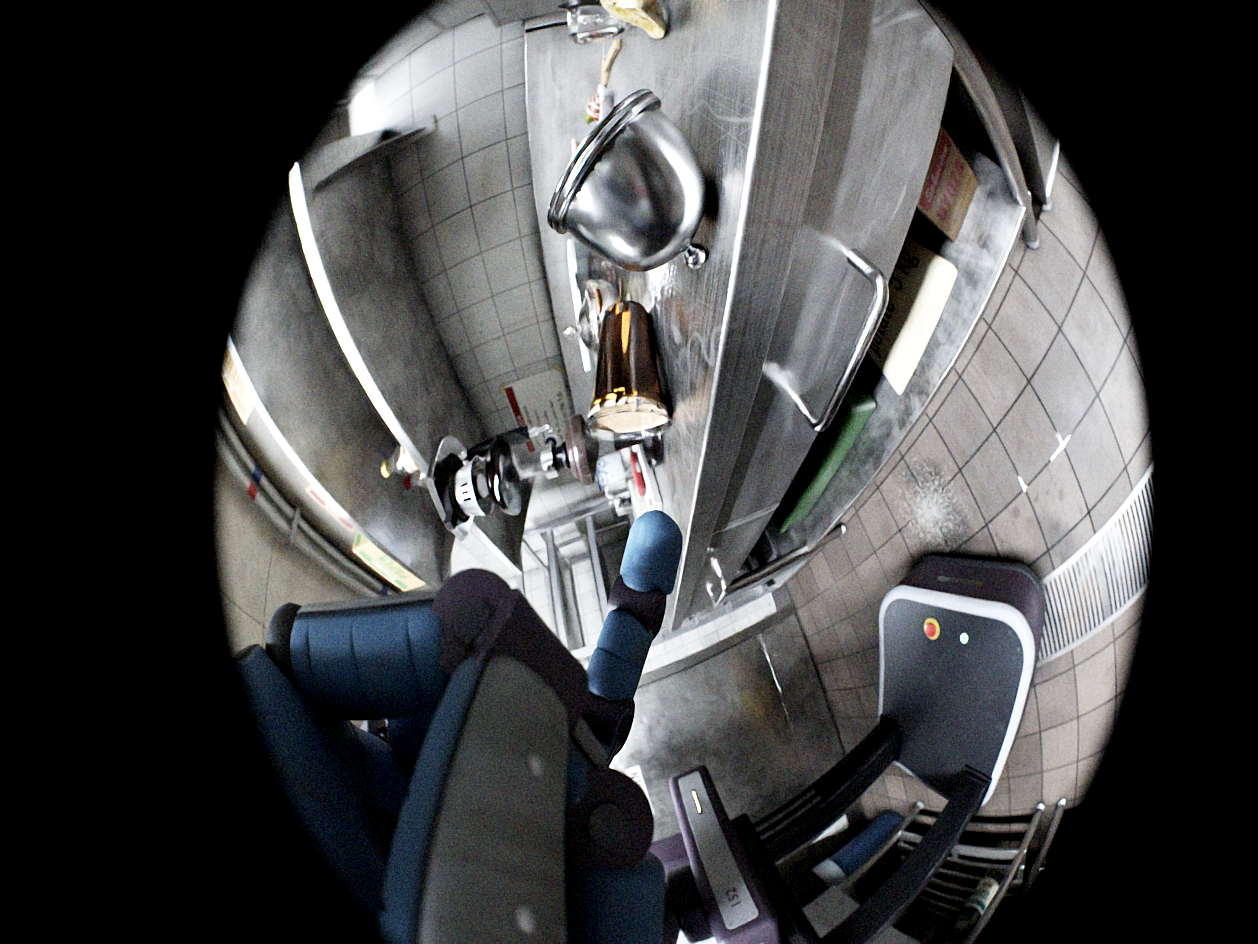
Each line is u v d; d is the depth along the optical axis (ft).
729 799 3.501
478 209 1.159
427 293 1.332
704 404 0.663
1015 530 1.178
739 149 0.275
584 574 5.084
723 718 4.151
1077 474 0.523
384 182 0.510
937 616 1.484
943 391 1.737
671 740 3.937
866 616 3.225
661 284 0.763
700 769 1.556
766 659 4.641
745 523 1.393
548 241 1.526
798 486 3.145
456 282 1.427
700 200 0.349
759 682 4.452
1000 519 1.331
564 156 1.136
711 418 0.663
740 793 3.551
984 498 1.486
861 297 0.563
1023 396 0.958
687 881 0.868
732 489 1.065
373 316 0.768
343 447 1.144
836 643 3.942
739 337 0.512
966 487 1.668
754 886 0.716
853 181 0.328
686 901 0.761
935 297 1.027
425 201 0.872
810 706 4.249
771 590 4.772
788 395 0.768
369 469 1.501
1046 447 0.811
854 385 1.915
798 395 0.784
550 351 2.272
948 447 1.804
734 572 2.085
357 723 1.532
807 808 1.612
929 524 2.143
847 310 0.586
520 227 1.416
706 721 4.117
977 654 1.095
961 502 1.740
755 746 3.938
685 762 3.780
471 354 1.900
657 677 4.377
